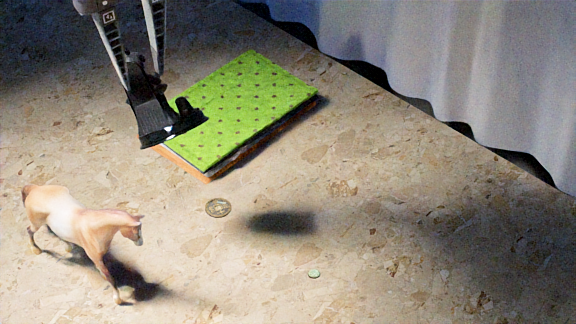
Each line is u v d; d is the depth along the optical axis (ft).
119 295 5.551
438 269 5.723
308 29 7.287
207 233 5.878
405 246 5.820
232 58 6.753
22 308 5.573
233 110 6.332
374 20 6.514
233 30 6.918
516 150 6.249
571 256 5.776
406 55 6.364
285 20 6.966
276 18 6.965
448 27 6.020
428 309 5.563
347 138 6.321
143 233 5.879
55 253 5.795
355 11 6.523
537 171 6.606
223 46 6.823
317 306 5.576
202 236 5.865
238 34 6.894
